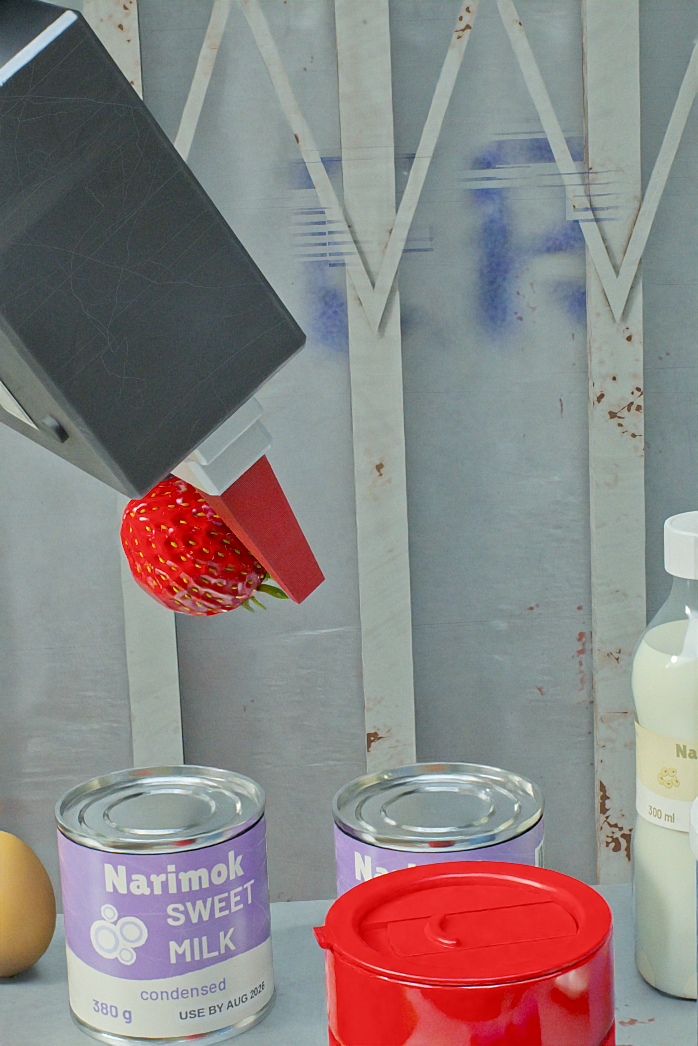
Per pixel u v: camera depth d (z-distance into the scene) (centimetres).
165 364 50.9
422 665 123.4
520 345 119.6
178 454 51.6
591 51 113.8
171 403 51.2
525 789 98.4
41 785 124.3
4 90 47.8
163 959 95.4
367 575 119.6
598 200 115.5
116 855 94.6
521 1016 73.8
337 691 123.6
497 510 121.6
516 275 118.7
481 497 121.4
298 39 115.6
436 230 118.0
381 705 121.3
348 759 124.5
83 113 48.7
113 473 51.1
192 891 94.9
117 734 123.8
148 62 115.6
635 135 114.8
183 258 50.5
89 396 50.3
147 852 94.3
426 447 120.6
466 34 113.2
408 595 120.0
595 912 77.2
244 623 122.5
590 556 122.3
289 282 118.4
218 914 95.6
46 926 101.6
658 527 122.1
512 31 113.2
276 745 124.2
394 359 117.1
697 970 83.1
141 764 121.6
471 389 120.0
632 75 114.1
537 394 120.2
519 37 113.3
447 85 113.7
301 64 115.9
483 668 123.6
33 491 120.5
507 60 116.1
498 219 117.9
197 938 95.4
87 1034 97.7
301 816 125.2
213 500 55.0
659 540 122.2
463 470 121.0
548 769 125.0
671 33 116.1
